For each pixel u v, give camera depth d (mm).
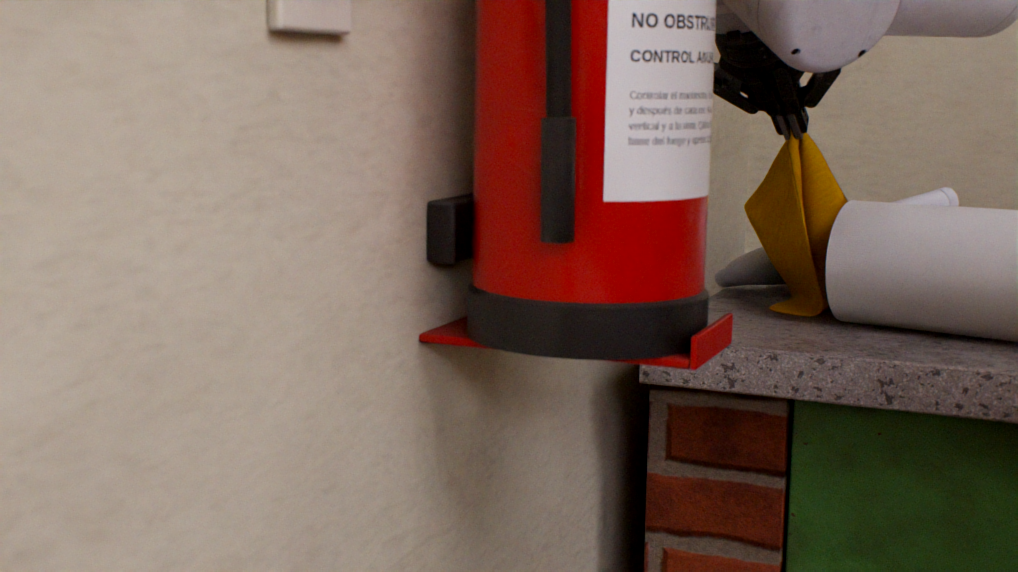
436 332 849
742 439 1135
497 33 778
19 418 525
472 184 909
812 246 1247
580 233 765
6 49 504
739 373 1098
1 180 507
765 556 1140
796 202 1237
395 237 810
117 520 585
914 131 1602
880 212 1162
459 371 912
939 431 1069
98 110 554
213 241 636
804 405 1111
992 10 1000
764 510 1135
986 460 1057
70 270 546
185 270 618
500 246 792
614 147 756
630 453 1303
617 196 761
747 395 1128
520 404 1022
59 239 538
